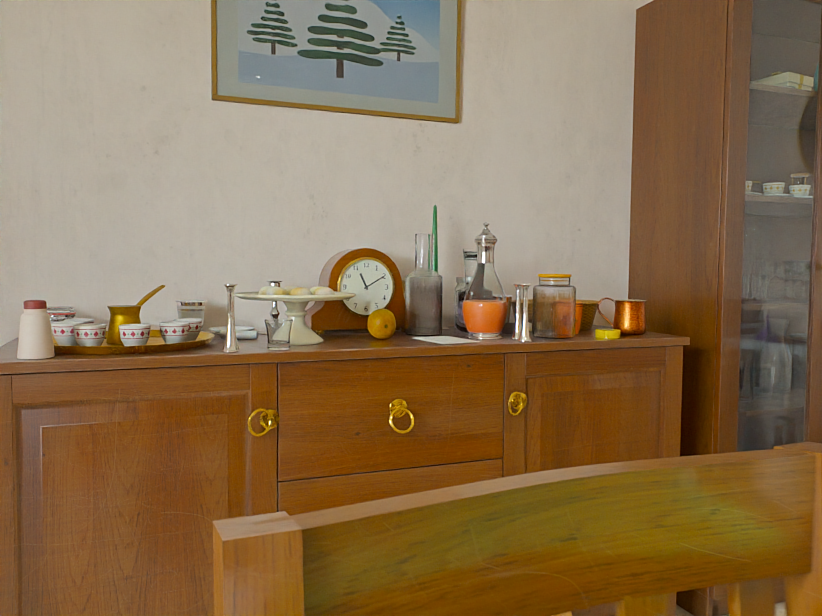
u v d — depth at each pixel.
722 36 1.891
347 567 0.311
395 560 0.323
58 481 1.262
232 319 1.377
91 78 1.671
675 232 2.064
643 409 1.748
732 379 1.928
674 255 2.069
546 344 1.616
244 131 1.809
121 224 1.712
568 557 0.376
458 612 0.343
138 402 1.312
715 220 1.919
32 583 1.260
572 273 2.207
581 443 1.683
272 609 0.287
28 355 1.246
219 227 1.798
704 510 0.406
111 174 1.697
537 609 0.368
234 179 1.806
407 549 0.326
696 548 0.406
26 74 1.621
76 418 1.270
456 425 1.554
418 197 1.998
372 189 1.946
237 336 1.616
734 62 1.870
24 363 1.221
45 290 1.658
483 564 0.349
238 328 1.777
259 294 1.574
